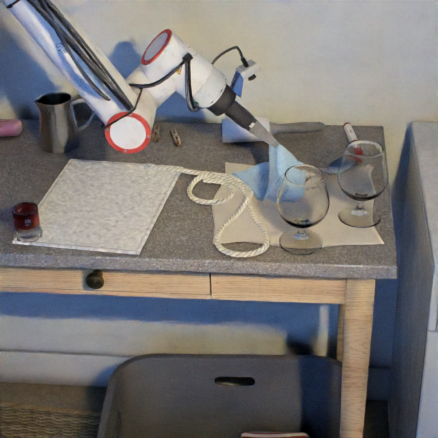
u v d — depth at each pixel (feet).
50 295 8.356
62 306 8.404
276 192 6.137
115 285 5.896
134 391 7.781
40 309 8.448
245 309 8.210
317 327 8.227
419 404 5.941
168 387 7.863
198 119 7.329
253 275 5.757
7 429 8.120
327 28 6.849
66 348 8.647
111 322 8.438
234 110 5.834
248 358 7.724
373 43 6.871
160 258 5.587
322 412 7.809
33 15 5.154
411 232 6.735
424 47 6.846
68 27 5.143
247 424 7.947
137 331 8.459
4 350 8.718
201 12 6.888
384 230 5.768
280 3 6.792
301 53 6.967
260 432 7.733
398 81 6.999
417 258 6.297
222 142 6.839
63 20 5.213
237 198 6.147
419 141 6.684
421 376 5.878
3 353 8.706
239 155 6.660
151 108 5.613
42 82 7.308
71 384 8.812
